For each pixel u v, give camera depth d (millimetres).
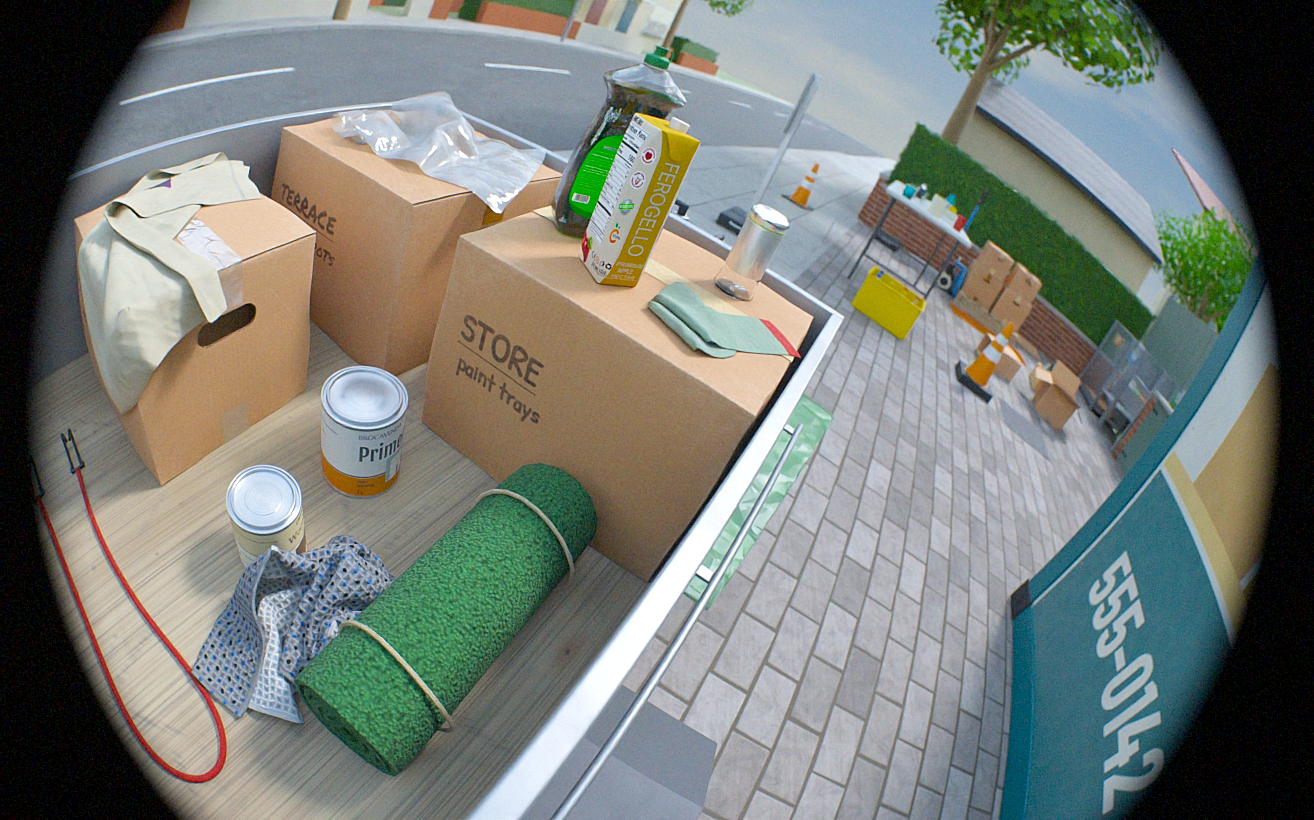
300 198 753
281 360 652
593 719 267
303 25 5930
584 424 665
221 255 488
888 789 1022
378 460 633
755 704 1126
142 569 420
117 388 397
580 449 684
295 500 504
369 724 359
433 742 470
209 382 531
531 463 728
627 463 663
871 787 1018
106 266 381
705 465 622
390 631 428
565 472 663
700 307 685
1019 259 5613
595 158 668
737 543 659
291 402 715
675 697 1080
